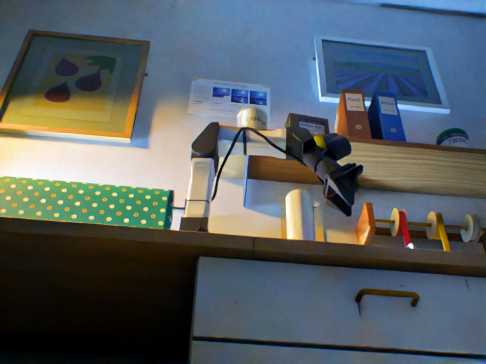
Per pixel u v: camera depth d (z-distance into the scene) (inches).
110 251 48.01
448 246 68.05
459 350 44.77
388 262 48.76
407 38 106.70
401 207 78.90
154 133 83.15
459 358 44.32
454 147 75.92
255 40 101.04
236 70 94.87
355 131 76.17
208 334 43.37
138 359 59.63
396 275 48.78
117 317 54.82
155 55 95.16
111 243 47.30
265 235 73.24
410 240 68.08
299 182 79.51
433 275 49.19
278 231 73.89
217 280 46.55
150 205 65.68
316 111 90.24
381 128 77.38
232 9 106.74
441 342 45.06
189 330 56.30
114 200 65.61
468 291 48.50
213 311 44.68
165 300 52.83
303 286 47.06
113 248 47.74
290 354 43.03
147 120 84.77
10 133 79.93
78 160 78.16
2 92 83.93
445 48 105.88
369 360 43.40
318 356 43.16
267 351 42.98
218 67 94.88
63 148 79.31
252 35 101.94
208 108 87.78
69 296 52.50
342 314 45.74
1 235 46.70
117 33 98.02
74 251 48.05
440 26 110.70
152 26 100.46
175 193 76.19
